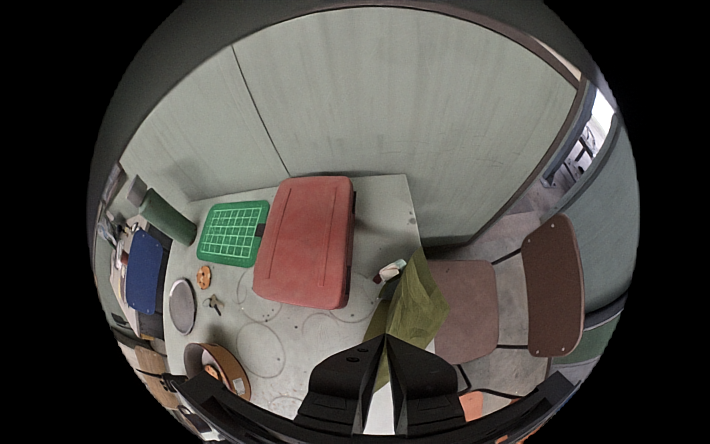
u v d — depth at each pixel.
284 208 0.303
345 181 0.326
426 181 0.492
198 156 0.324
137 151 0.204
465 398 0.327
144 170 0.277
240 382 0.185
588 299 0.378
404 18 0.151
